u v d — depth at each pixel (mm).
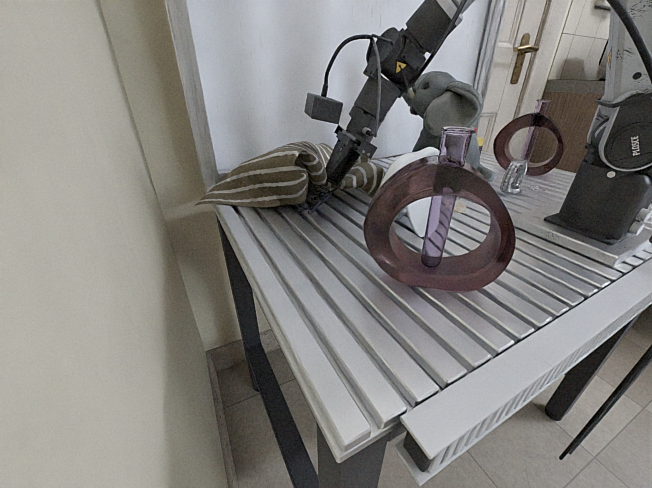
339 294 316
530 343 261
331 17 628
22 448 101
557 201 557
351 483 252
